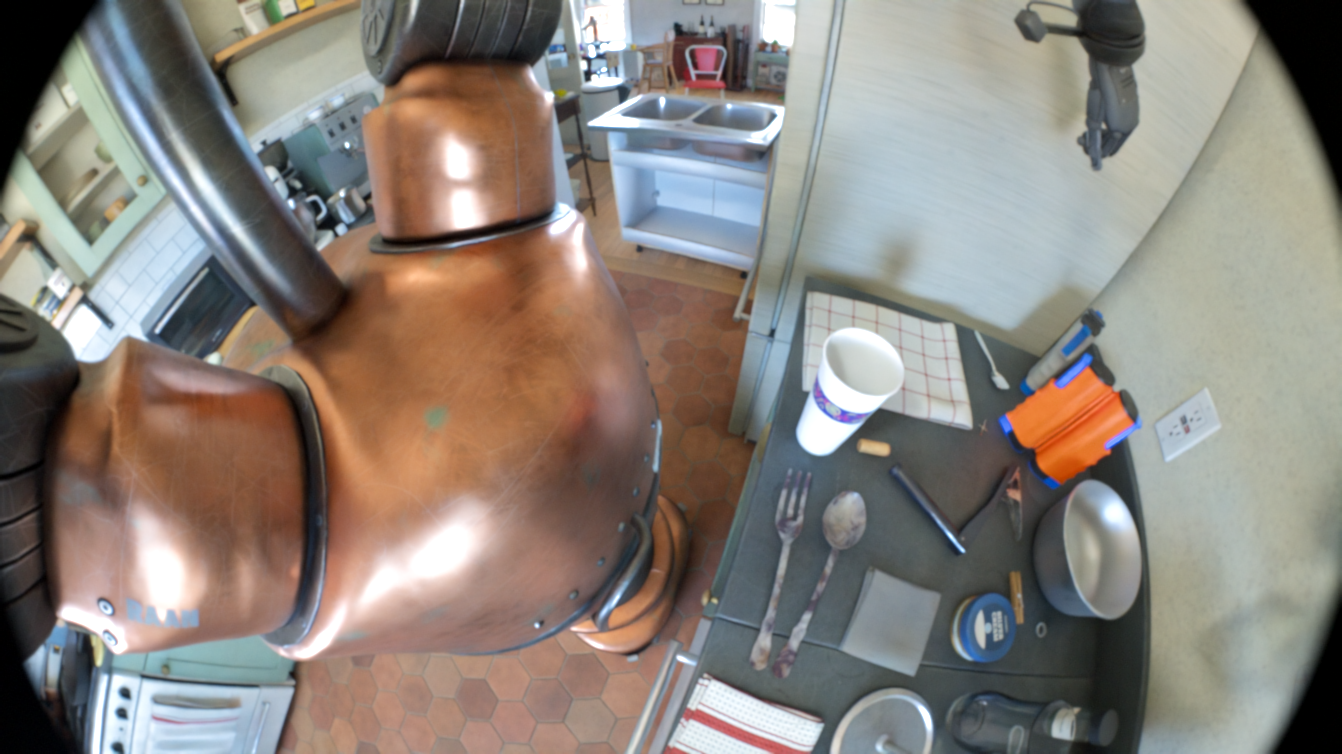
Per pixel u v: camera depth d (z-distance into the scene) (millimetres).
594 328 194
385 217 181
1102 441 312
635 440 244
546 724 945
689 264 2090
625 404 222
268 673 742
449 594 138
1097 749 174
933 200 497
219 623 68
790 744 286
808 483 443
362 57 953
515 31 154
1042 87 265
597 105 2508
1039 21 117
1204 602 136
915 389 520
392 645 139
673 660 494
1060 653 287
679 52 4064
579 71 2593
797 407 518
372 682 958
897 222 560
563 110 1678
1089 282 435
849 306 613
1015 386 523
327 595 110
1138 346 354
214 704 461
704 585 1206
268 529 93
